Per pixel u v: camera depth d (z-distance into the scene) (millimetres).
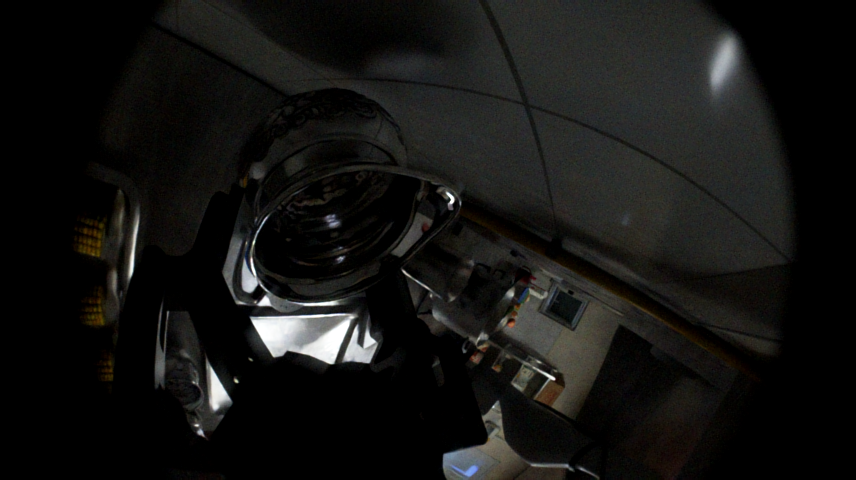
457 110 141
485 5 52
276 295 101
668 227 111
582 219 212
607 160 101
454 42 78
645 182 93
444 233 759
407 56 101
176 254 215
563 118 93
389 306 128
